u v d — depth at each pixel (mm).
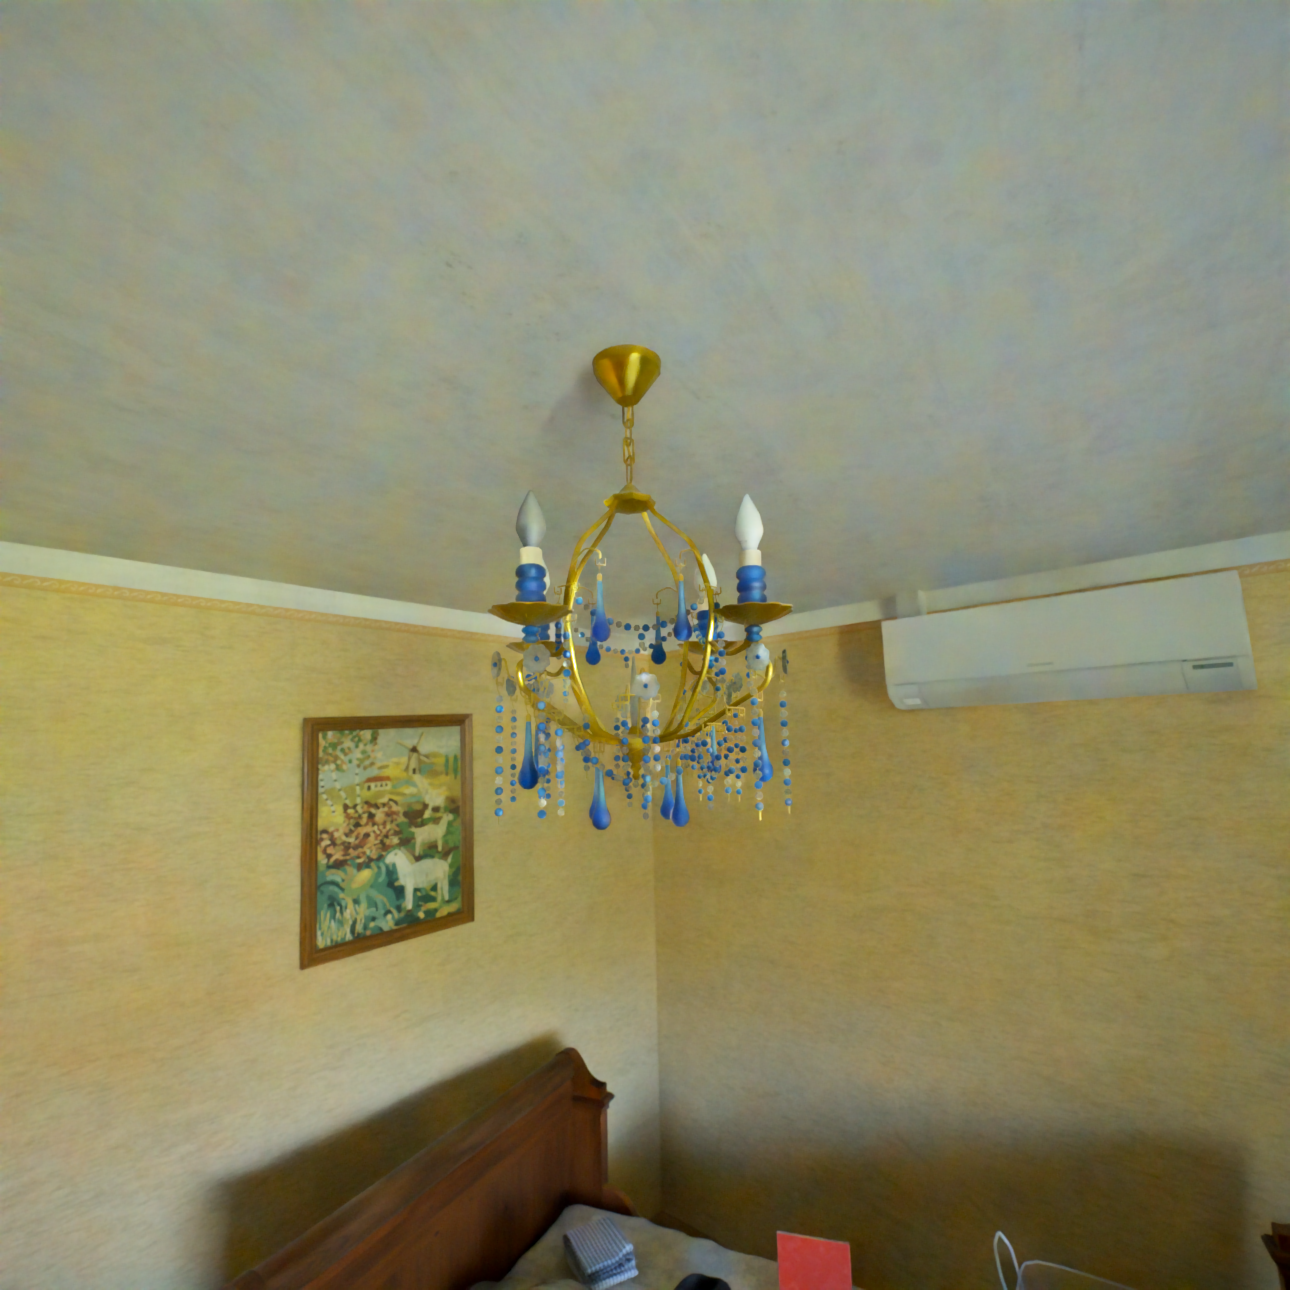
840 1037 2489
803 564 2042
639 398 956
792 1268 1697
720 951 2862
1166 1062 1880
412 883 2285
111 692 1769
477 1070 2386
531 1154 2107
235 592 2008
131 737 1788
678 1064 2946
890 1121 2346
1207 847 1867
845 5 506
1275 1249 1515
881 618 2539
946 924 2289
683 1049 2936
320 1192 1983
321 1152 1997
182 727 1873
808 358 965
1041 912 2111
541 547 1812
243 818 1954
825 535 1769
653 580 2188
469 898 2420
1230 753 1854
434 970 2315
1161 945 1912
